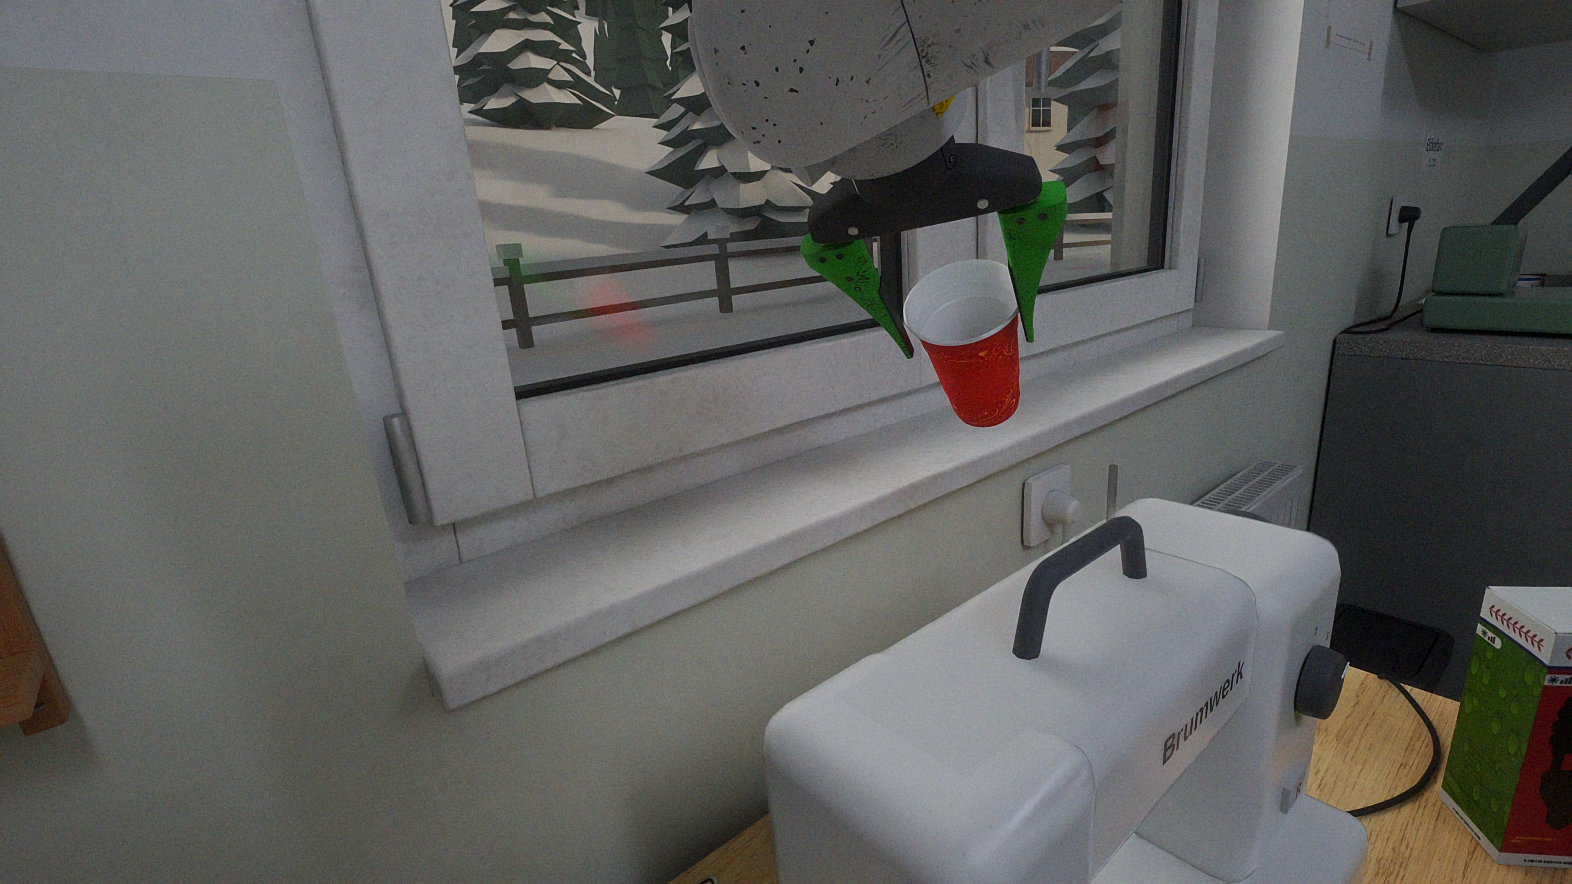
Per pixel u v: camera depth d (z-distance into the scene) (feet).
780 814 0.963
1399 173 5.530
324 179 1.579
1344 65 4.338
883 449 2.587
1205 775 1.351
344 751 1.410
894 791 0.823
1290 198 4.144
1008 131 2.965
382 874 1.499
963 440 2.622
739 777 2.116
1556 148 7.109
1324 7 3.976
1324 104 4.235
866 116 0.740
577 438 1.993
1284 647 1.239
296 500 1.287
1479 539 4.794
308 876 1.408
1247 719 1.275
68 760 1.148
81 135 1.038
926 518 2.473
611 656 1.764
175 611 1.203
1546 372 4.366
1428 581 5.060
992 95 2.862
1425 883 1.661
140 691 1.192
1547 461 4.456
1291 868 1.409
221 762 1.282
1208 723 1.133
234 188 1.157
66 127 1.027
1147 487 3.578
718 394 2.270
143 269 1.105
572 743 1.736
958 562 2.642
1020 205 1.257
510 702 1.615
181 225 1.124
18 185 1.007
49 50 1.003
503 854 1.670
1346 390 5.153
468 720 1.560
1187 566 1.261
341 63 1.509
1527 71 7.130
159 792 1.232
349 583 1.365
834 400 2.598
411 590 1.771
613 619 1.638
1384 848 1.757
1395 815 1.846
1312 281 4.649
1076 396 3.109
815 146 0.758
